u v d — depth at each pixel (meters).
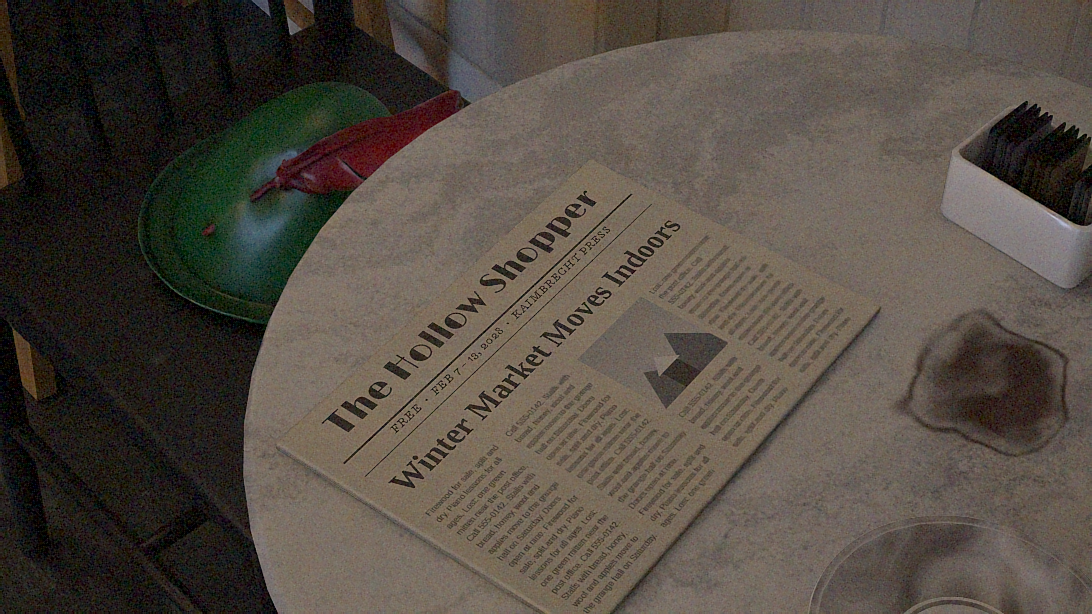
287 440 1.040
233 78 1.705
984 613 0.972
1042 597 0.972
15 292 1.525
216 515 1.396
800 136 1.224
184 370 1.471
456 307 1.109
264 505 1.018
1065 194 1.142
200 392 1.457
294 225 1.478
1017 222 1.132
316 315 1.111
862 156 1.213
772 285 1.126
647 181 1.193
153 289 1.528
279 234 1.483
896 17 1.598
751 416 1.058
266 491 1.024
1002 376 1.089
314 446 1.038
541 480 1.025
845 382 1.084
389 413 1.055
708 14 1.796
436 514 1.008
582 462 1.034
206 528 1.941
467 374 1.075
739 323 1.105
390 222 1.165
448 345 1.089
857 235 1.164
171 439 1.425
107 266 1.545
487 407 1.059
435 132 1.221
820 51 1.282
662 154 1.210
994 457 1.049
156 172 1.620
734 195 1.186
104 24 2.482
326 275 1.133
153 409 1.444
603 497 1.018
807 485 1.034
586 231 1.154
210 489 1.395
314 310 1.114
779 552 1.003
